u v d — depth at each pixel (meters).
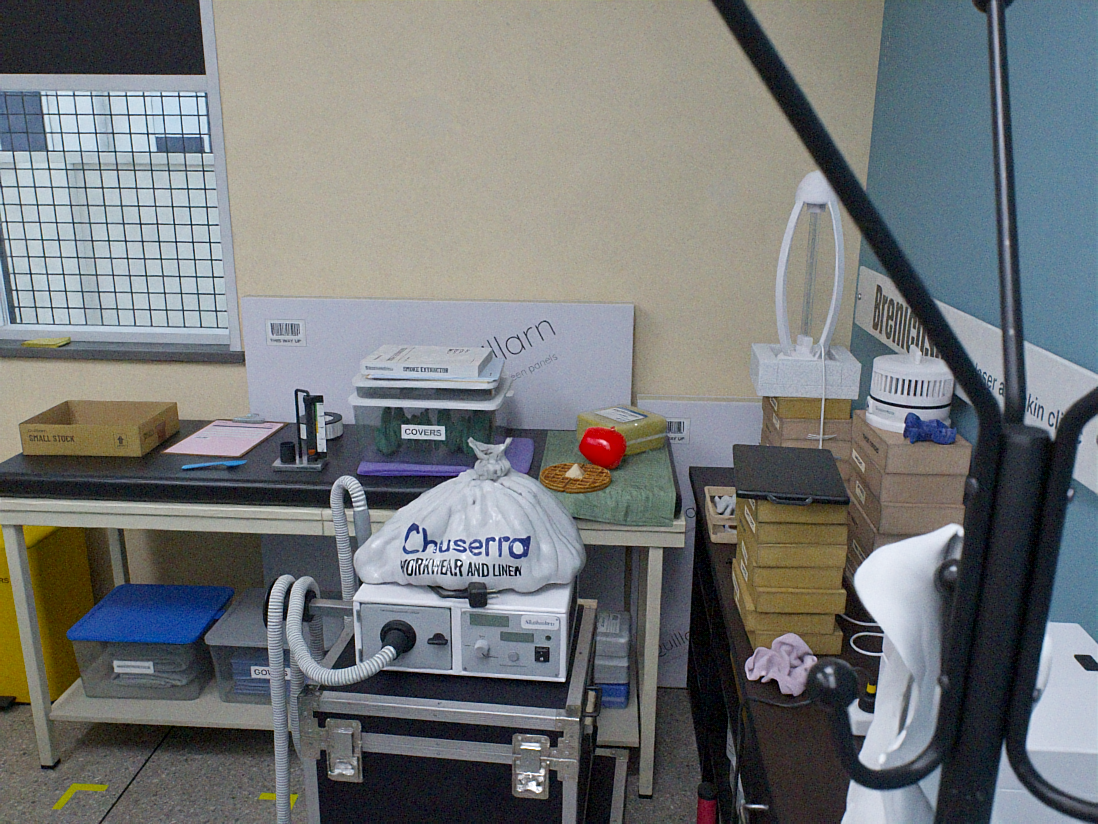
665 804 2.420
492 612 1.510
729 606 1.866
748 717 1.535
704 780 2.378
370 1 2.541
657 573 2.260
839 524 1.628
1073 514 1.410
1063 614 1.432
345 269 2.750
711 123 2.574
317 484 2.248
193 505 2.276
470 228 2.694
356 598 1.532
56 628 2.808
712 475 2.616
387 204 2.690
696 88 2.551
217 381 2.870
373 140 2.643
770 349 2.154
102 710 2.512
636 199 2.643
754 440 2.709
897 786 0.530
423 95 2.600
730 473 2.633
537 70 2.564
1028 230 1.585
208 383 2.874
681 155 2.602
